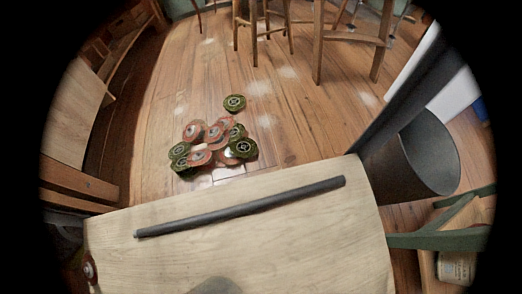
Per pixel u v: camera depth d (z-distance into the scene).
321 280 0.284
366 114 0.704
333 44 0.912
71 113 0.338
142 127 0.732
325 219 0.321
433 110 0.502
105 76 0.566
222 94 0.762
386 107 0.205
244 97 0.720
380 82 0.785
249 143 0.647
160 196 0.611
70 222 0.275
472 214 0.281
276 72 0.800
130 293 0.270
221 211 0.313
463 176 0.582
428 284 0.244
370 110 0.712
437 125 0.315
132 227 0.324
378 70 0.700
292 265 0.296
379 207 0.568
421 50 0.376
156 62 0.943
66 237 0.300
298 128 0.682
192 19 1.215
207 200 0.341
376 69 0.709
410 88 0.161
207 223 0.326
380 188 0.412
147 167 0.654
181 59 0.912
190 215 0.332
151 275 0.289
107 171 0.663
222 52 0.897
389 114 0.226
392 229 0.538
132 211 0.336
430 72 0.122
